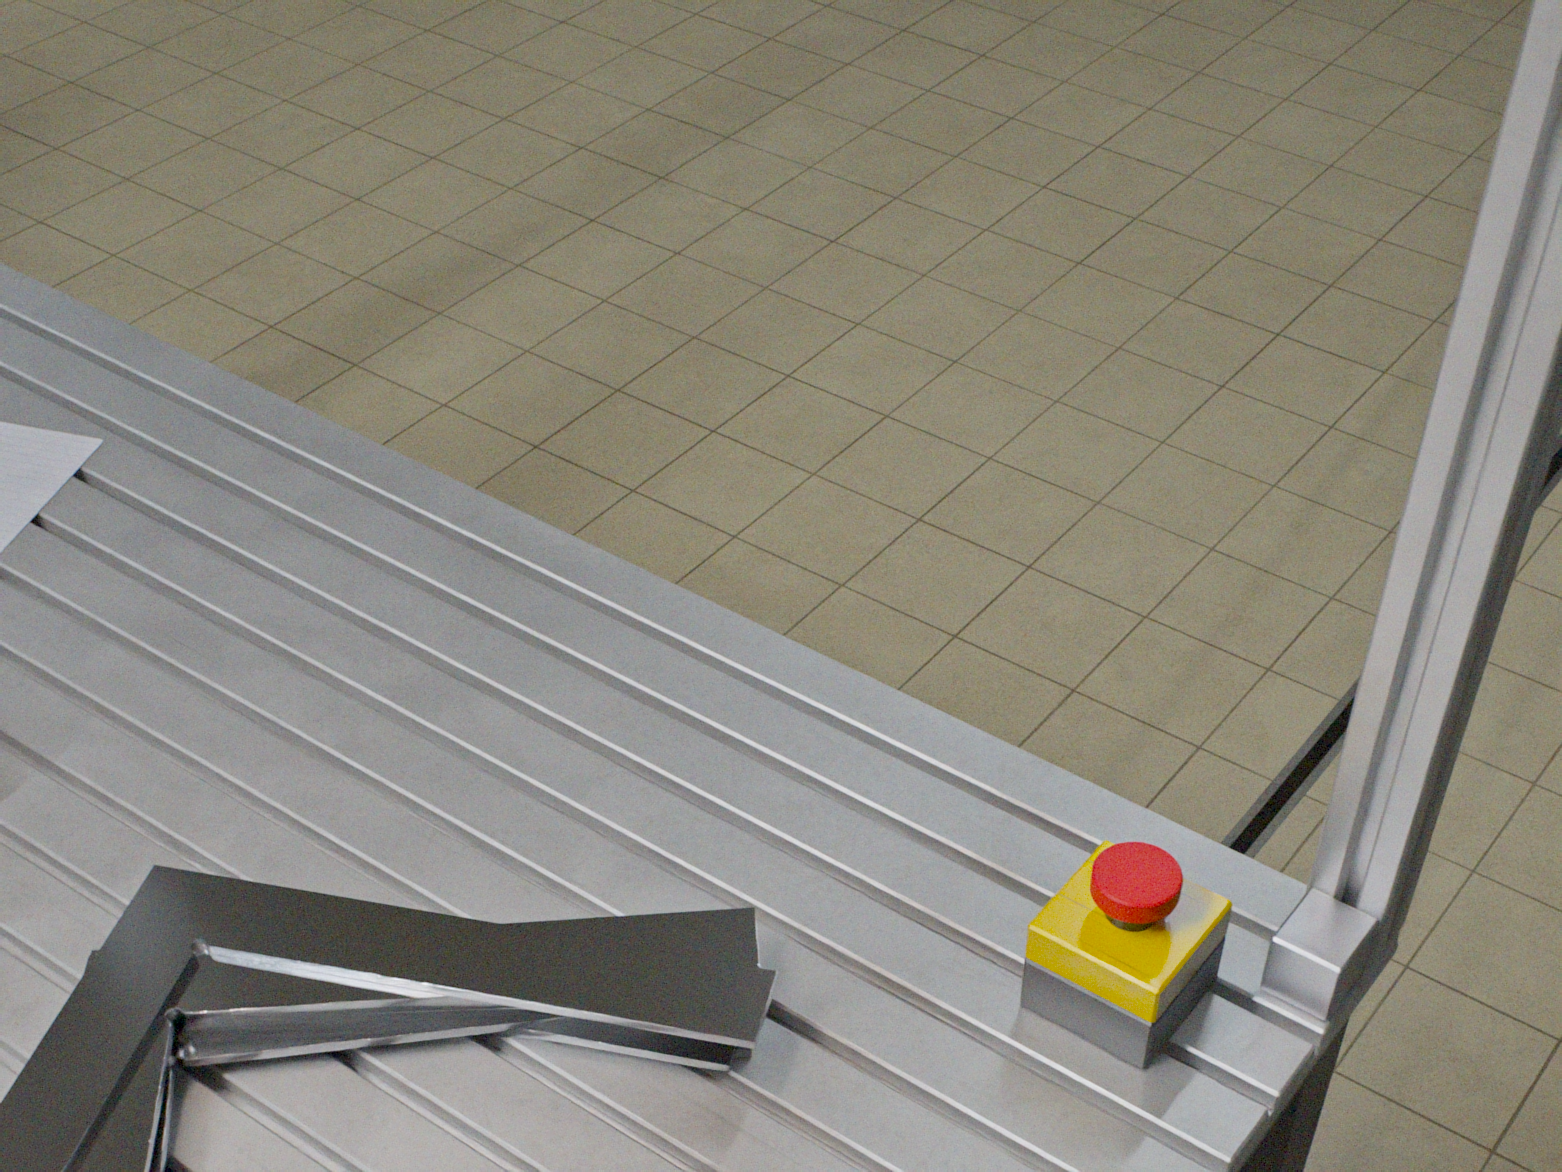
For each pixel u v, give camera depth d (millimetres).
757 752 1007
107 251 3074
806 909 928
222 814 965
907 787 985
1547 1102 1994
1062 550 2596
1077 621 2498
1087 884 866
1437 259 3113
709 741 1006
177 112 3388
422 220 3152
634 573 1097
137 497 1140
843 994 893
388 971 852
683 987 849
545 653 1052
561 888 942
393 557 1104
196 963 861
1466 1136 1964
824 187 3242
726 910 886
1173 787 2296
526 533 1120
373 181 3235
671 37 3610
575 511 2639
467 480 2682
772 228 3150
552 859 948
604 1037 862
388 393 2821
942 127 3388
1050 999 873
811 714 1034
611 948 863
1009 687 2411
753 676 1043
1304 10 3725
